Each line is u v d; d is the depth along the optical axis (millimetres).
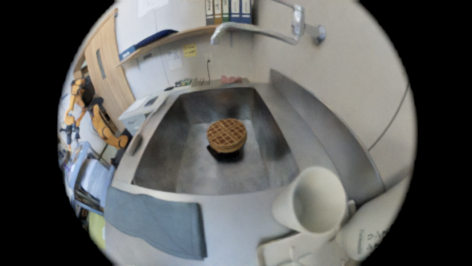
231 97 511
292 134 242
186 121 531
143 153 204
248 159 441
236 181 372
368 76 62
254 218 121
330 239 61
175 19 420
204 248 81
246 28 140
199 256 69
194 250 74
